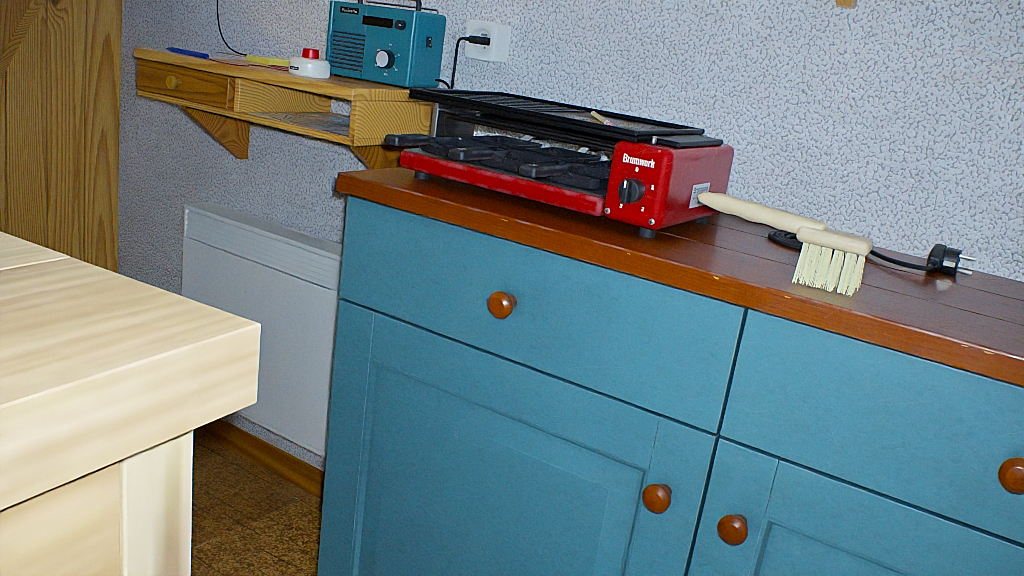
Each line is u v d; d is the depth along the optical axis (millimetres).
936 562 868
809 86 1250
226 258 1884
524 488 1143
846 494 908
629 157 1043
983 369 805
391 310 1218
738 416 961
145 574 491
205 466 2040
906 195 1202
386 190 1171
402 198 1158
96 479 442
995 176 1136
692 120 1355
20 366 394
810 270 935
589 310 1043
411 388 1230
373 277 1226
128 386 415
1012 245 1139
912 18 1160
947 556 861
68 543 435
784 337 918
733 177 1335
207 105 1618
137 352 428
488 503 1181
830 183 1256
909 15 1161
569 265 1048
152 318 475
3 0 1783
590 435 1072
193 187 2051
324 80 1476
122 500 464
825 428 909
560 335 1072
